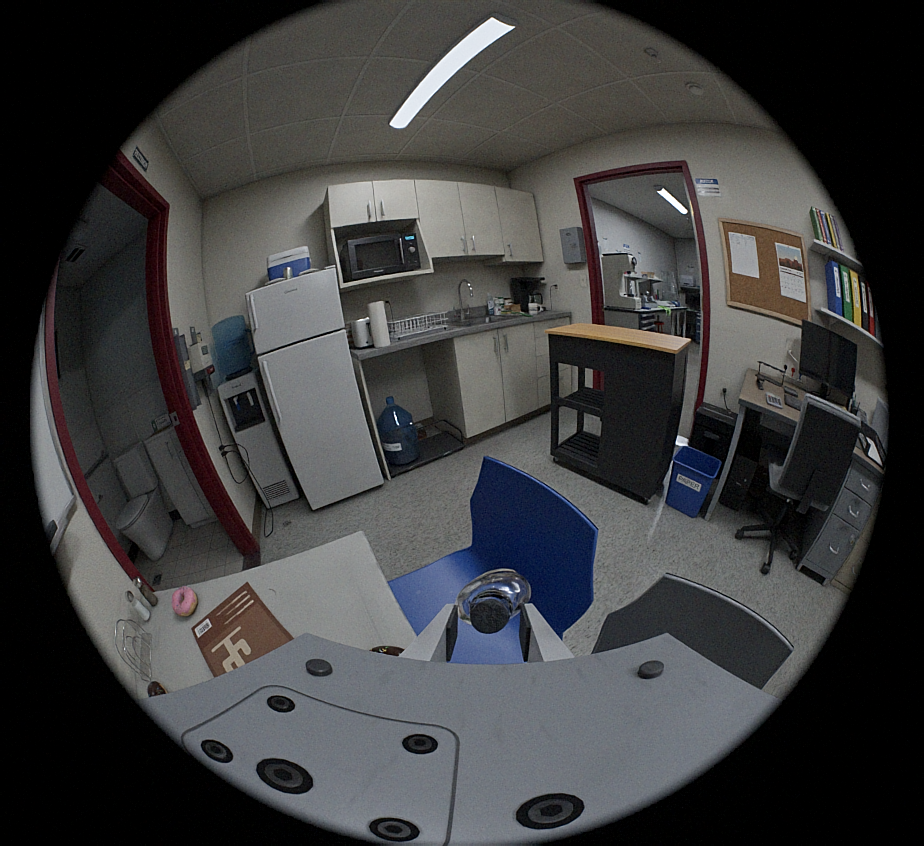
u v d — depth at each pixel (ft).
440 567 2.540
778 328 2.770
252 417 5.468
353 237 6.237
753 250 2.622
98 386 2.789
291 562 1.592
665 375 3.606
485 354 6.989
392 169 5.958
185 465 4.546
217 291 4.792
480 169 7.158
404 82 2.395
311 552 1.691
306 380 4.927
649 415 4.055
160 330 2.599
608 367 4.477
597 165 4.946
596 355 4.603
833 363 1.325
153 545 3.520
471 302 8.555
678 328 16.770
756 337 3.390
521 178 7.294
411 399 8.488
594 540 1.358
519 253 7.633
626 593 3.094
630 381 4.192
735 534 3.042
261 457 5.489
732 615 0.613
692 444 4.969
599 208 10.274
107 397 3.132
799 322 2.147
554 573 1.777
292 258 4.912
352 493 6.039
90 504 0.567
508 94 3.000
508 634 1.833
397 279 6.489
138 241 2.549
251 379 4.981
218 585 1.278
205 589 1.205
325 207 5.225
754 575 2.138
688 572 2.946
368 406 5.949
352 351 5.962
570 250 6.885
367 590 1.411
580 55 1.272
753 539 2.729
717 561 2.827
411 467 6.938
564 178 6.036
